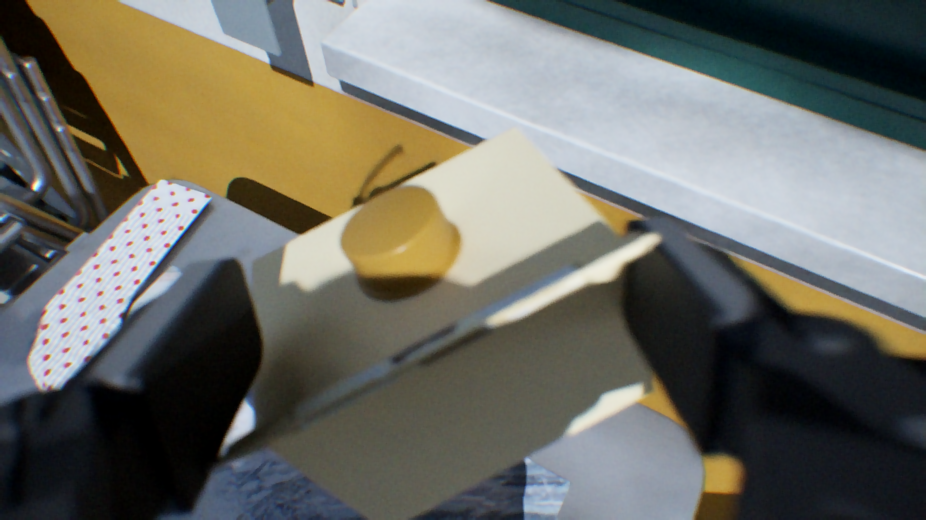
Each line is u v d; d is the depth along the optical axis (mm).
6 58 647
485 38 420
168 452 71
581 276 80
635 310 101
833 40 370
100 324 458
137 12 596
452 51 410
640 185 367
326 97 547
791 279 435
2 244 705
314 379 101
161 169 907
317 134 605
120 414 66
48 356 443
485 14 435
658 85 397
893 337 429
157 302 83
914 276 319
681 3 399
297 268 128
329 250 129
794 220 336
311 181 692
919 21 340
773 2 370
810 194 347
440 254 109
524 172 124
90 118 890
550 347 110
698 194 349
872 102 364
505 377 111
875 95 359
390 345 101
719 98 392
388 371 80
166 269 499
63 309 465
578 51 415
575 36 424
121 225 511
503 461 132
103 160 1013
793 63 368
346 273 121
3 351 454
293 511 396
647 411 443
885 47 359
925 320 403
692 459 424
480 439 122
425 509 134
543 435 131
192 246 513
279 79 563
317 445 104
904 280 324
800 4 364
